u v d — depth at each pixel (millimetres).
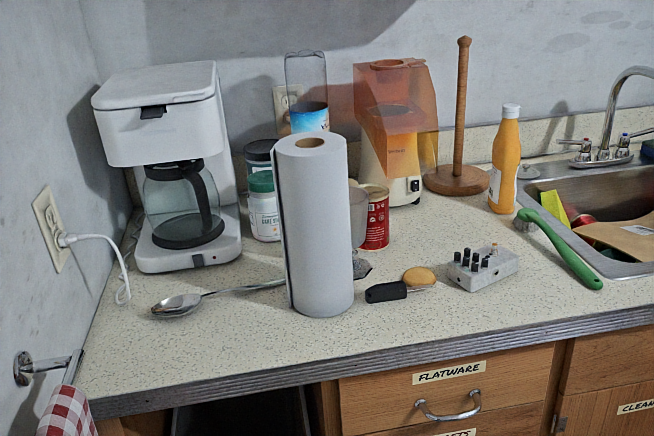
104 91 872
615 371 917
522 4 1204
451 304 847
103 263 973
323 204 742
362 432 879
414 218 1111
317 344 783
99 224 981
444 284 896
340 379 814
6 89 677
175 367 760
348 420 860
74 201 867
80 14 1044
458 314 823
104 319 871
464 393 877
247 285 911
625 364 913
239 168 1247
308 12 1133
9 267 621
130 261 1031
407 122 1077
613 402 956
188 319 857
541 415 939
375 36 1181
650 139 1404
